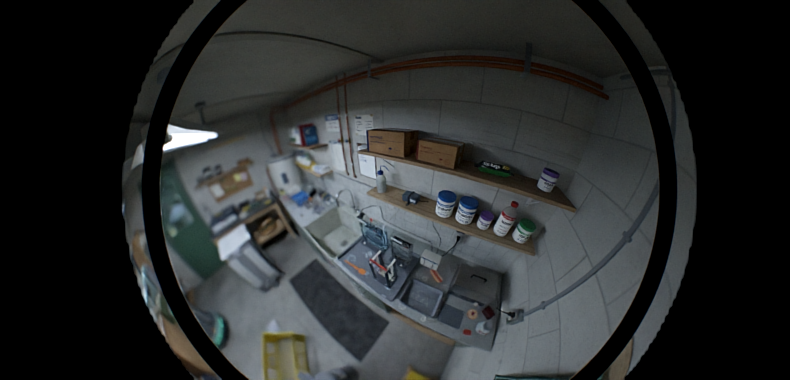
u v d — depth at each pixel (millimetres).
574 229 354
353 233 1612
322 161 1564
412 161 643
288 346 670
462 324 601
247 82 429
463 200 713
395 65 604
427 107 687
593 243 233
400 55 583
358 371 658
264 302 981
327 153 1417
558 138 417
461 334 548
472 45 399
